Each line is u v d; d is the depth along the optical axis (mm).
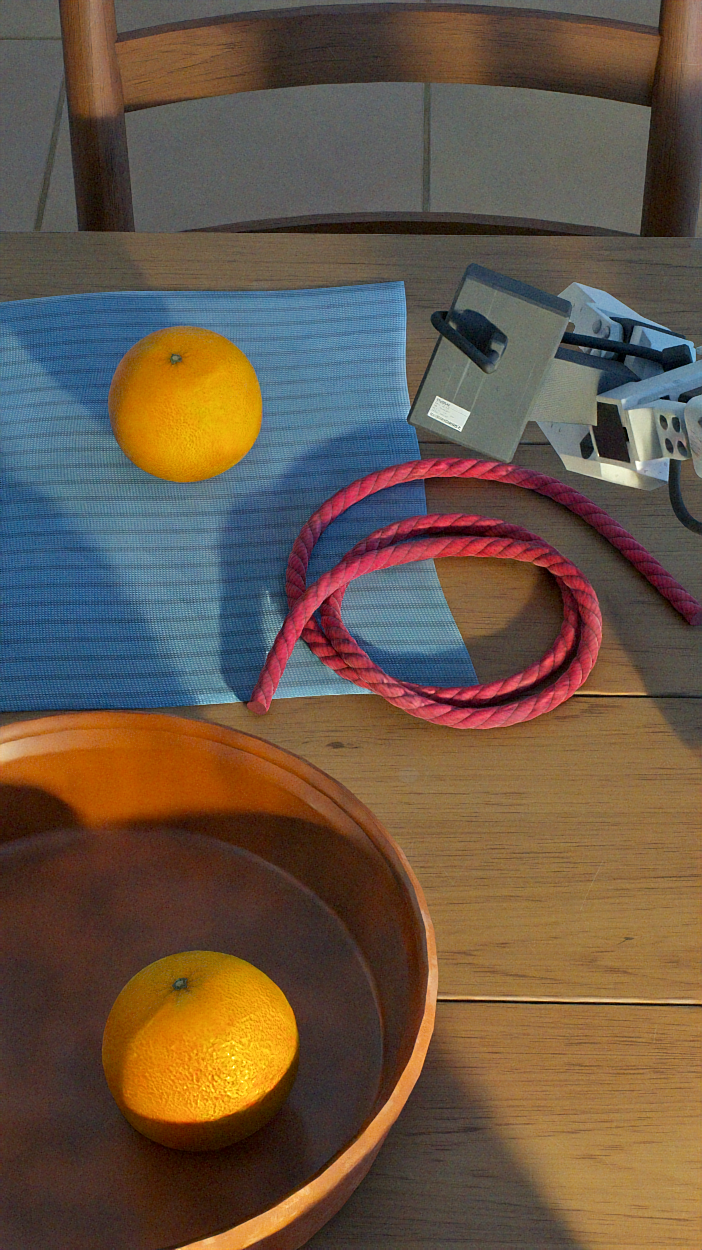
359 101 2844
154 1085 970
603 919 1100
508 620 1223
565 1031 1060
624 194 2721
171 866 1112
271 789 1089
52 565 1252
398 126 2811
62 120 2826
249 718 1182
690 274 1404
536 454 1304
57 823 1121
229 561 1252
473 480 1291
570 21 1560
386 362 1354
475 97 2848
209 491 1287
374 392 1337
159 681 1197
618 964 1083
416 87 2862
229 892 1102
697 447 1024
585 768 1159
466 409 1055
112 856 1116
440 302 1390
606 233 1646
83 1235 987
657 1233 994
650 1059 1050
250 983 987
